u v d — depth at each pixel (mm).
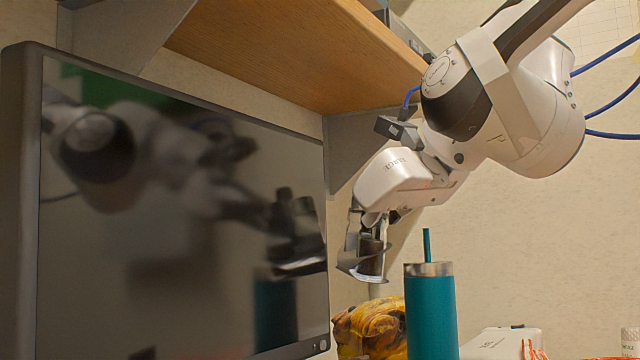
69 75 470
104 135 497
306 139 829
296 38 758
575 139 588
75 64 477
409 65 884
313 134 1147
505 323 1188
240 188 671
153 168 547
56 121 455
